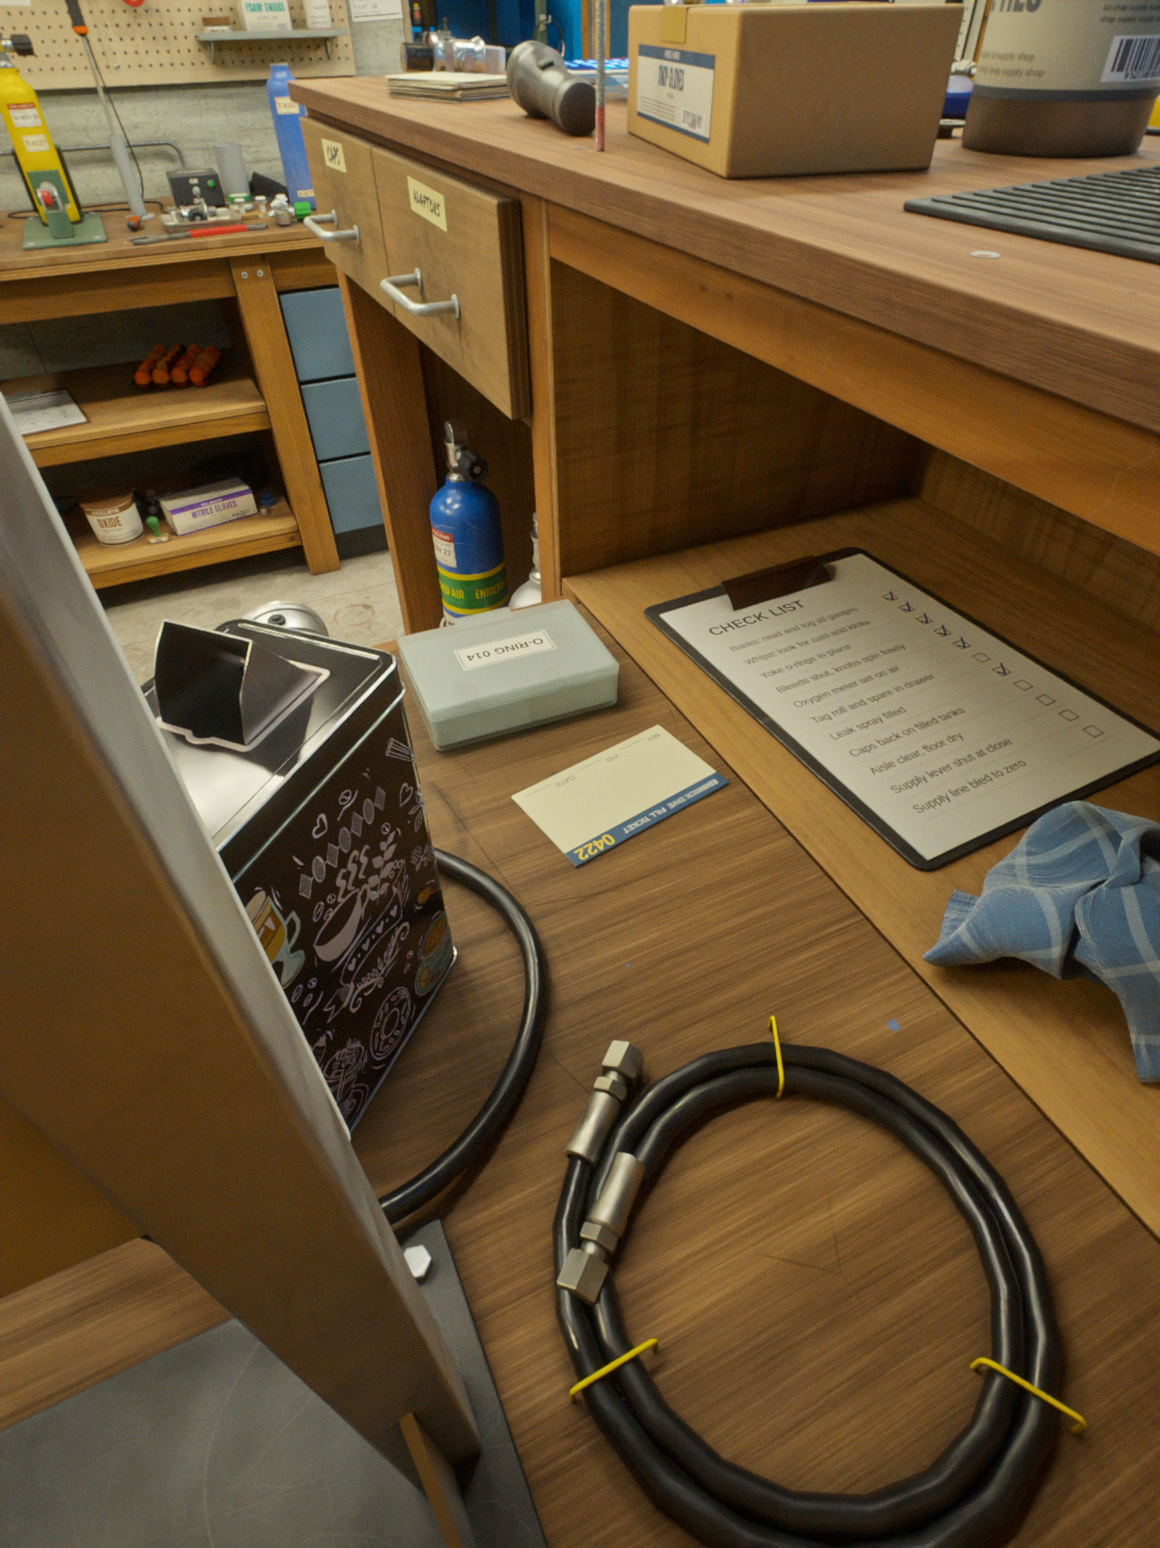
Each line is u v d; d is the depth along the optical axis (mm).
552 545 718
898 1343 312
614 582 719
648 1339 314
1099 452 260
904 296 287
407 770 338
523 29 4423
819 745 553
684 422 683
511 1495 277
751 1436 293
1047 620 668
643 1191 353
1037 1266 320
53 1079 86
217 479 2517
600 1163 352
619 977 430
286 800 266
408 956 383
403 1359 189
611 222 442
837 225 342
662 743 561
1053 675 606
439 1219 340
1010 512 743
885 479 821
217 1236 120
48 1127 90
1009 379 281
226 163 2213
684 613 674
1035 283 271
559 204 524
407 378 1230
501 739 569
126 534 2321
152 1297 326
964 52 2291
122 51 2077
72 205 1971
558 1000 421
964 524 789
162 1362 305
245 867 254
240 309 2045
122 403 2200
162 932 80
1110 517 264
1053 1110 376
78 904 74
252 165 2342
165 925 80
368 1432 213
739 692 599
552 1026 410
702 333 642
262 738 279
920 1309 320
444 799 527
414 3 3875
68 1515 275
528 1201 351
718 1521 267
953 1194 343
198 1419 293
